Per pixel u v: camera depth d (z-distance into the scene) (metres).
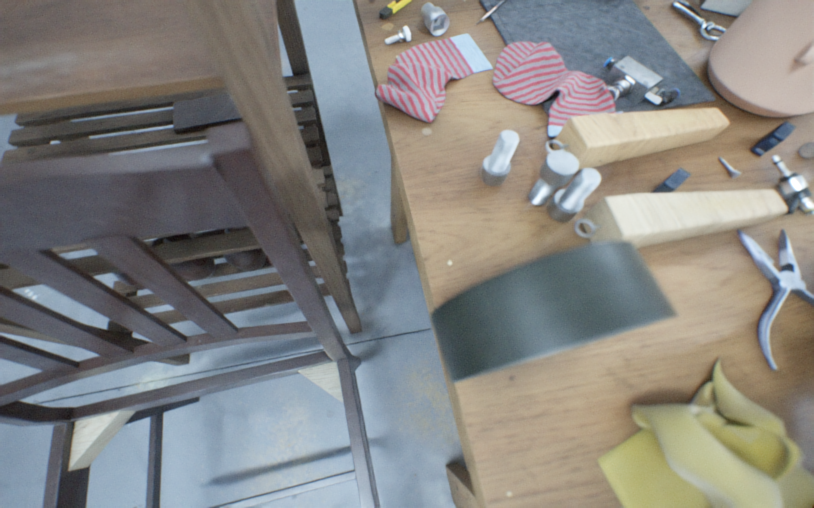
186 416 0.980
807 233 0.376
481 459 0.286
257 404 0.994
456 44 0.501
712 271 0.357
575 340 0.178
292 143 0.308
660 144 0.402
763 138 0.420
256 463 0.933
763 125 0.442
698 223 0.336
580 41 0.502
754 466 0.266
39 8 0.311
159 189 0.235
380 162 1.358
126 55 0.284
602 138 0.371
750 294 0.347
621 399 0.306
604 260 0.195
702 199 0.349
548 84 0.461
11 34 0.295
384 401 1.000
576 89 0.454
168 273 0.337
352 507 0.893
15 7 0.312
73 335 0.398
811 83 0.383
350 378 0.612
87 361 0.464
